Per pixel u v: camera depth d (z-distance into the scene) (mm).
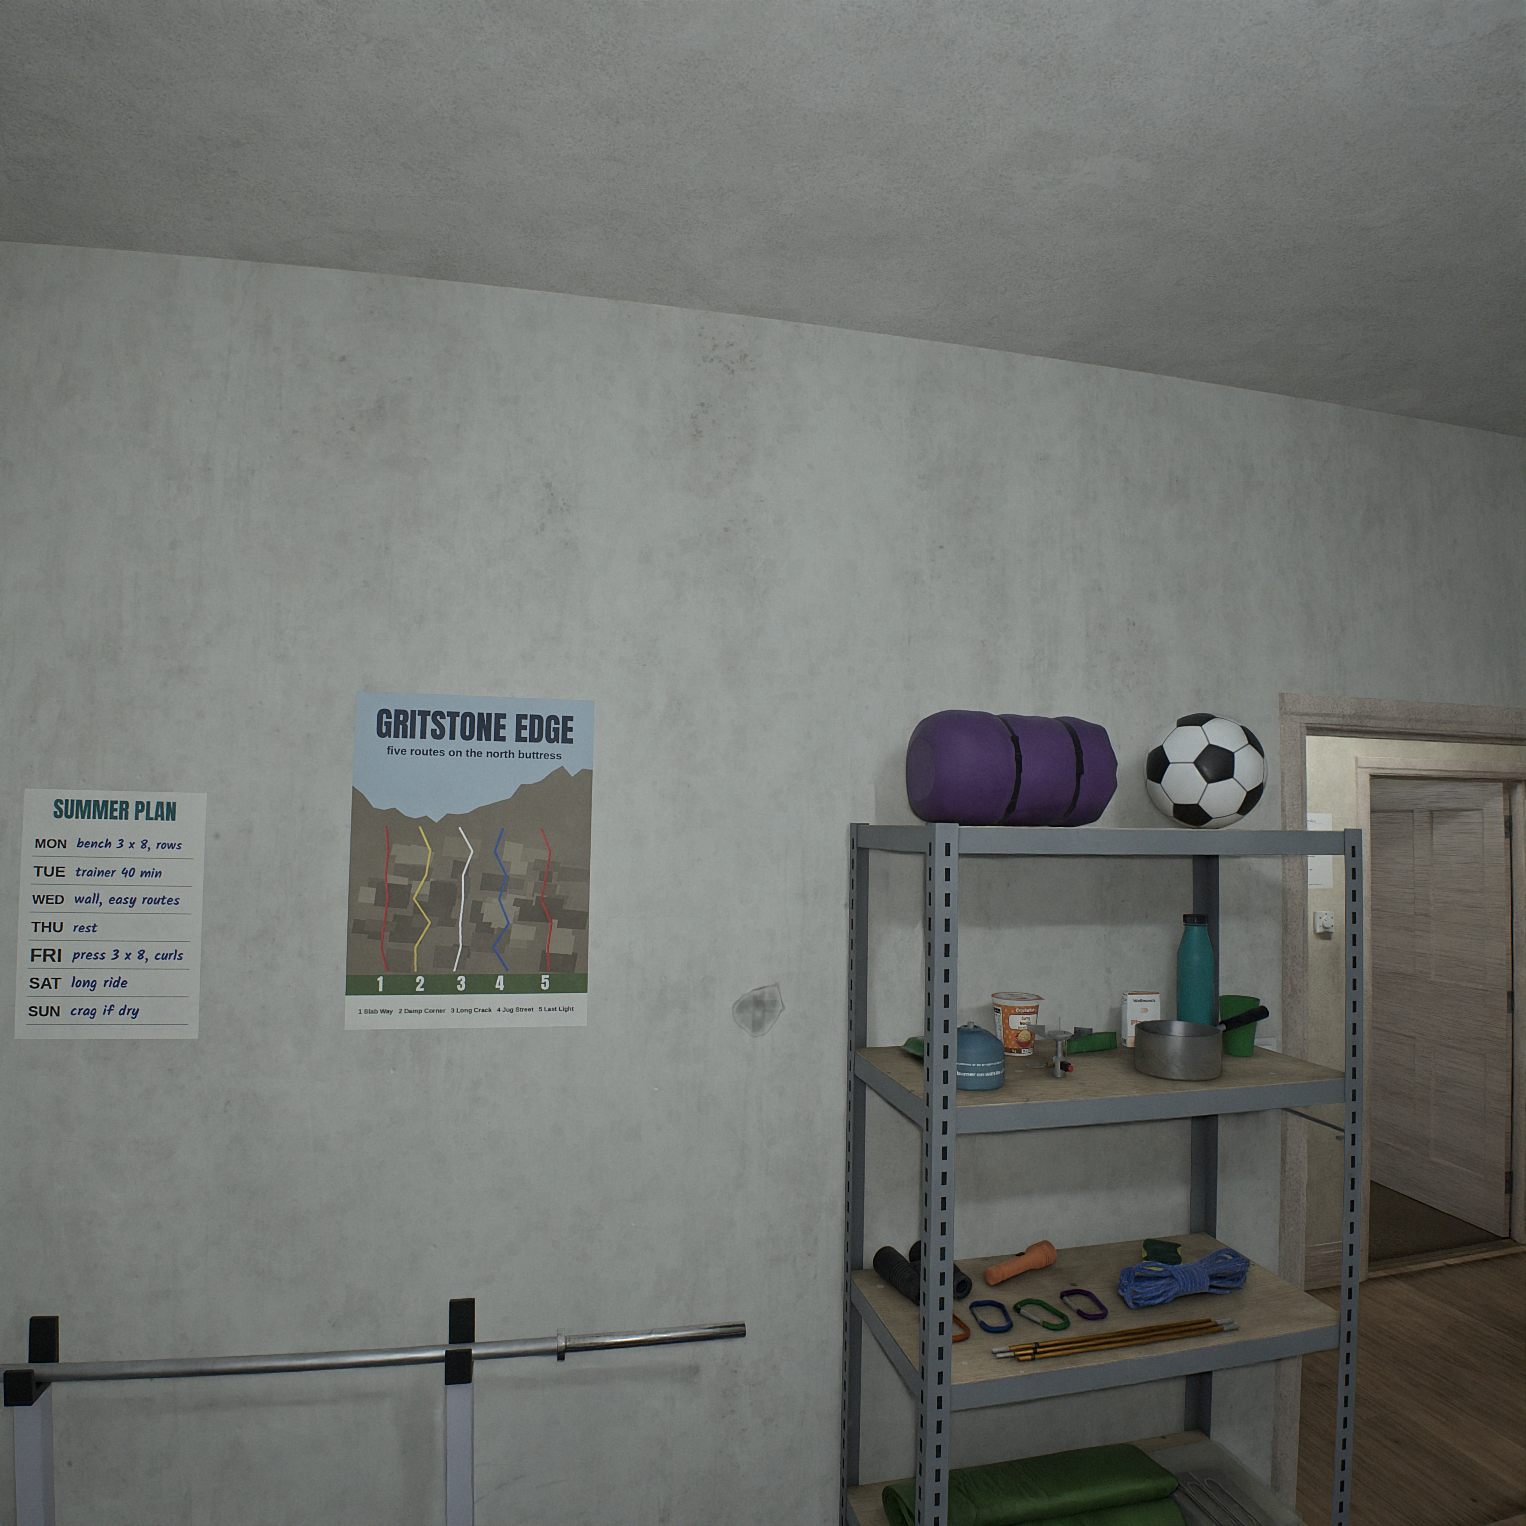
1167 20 1168
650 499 1875
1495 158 1375
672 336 1904
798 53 1249
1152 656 2099
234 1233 1636
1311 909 3814
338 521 1745
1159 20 1169
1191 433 2157
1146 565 2109
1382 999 4868
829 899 1907
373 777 1732
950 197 1548
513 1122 1752
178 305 1703
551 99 1337
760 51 1246
